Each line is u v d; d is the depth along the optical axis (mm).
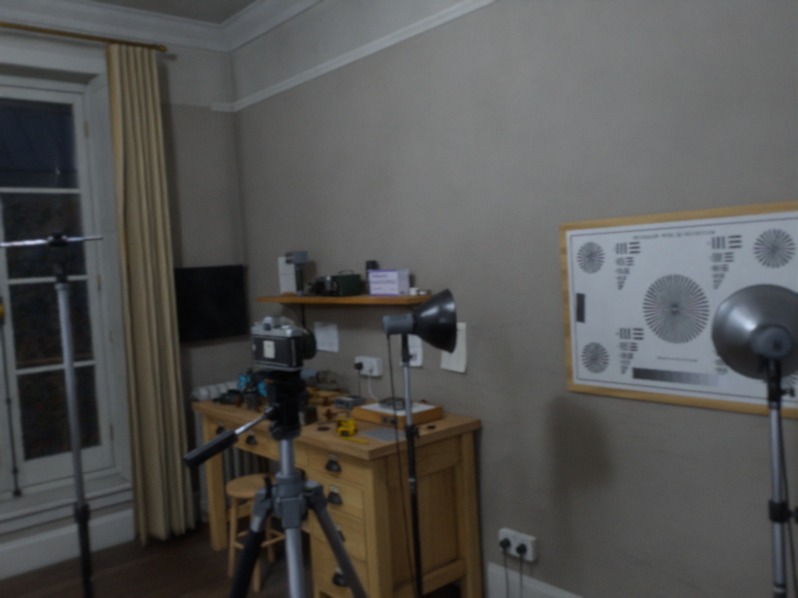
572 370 2563
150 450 3731
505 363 2822
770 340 1356
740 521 2152
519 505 2827
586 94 2439
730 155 2086
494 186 2790
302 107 3764
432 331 2223
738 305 1520
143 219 3659
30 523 3594
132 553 3737
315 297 3474
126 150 3645
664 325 2275
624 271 2369
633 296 2351
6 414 3722
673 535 2326
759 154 2024
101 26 3802
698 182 2166
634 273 2342
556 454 2665
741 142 2059
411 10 3067
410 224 3185
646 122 2279
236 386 4181
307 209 3807
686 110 2176
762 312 1466
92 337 4032
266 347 1310
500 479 2894
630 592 2468
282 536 3322
